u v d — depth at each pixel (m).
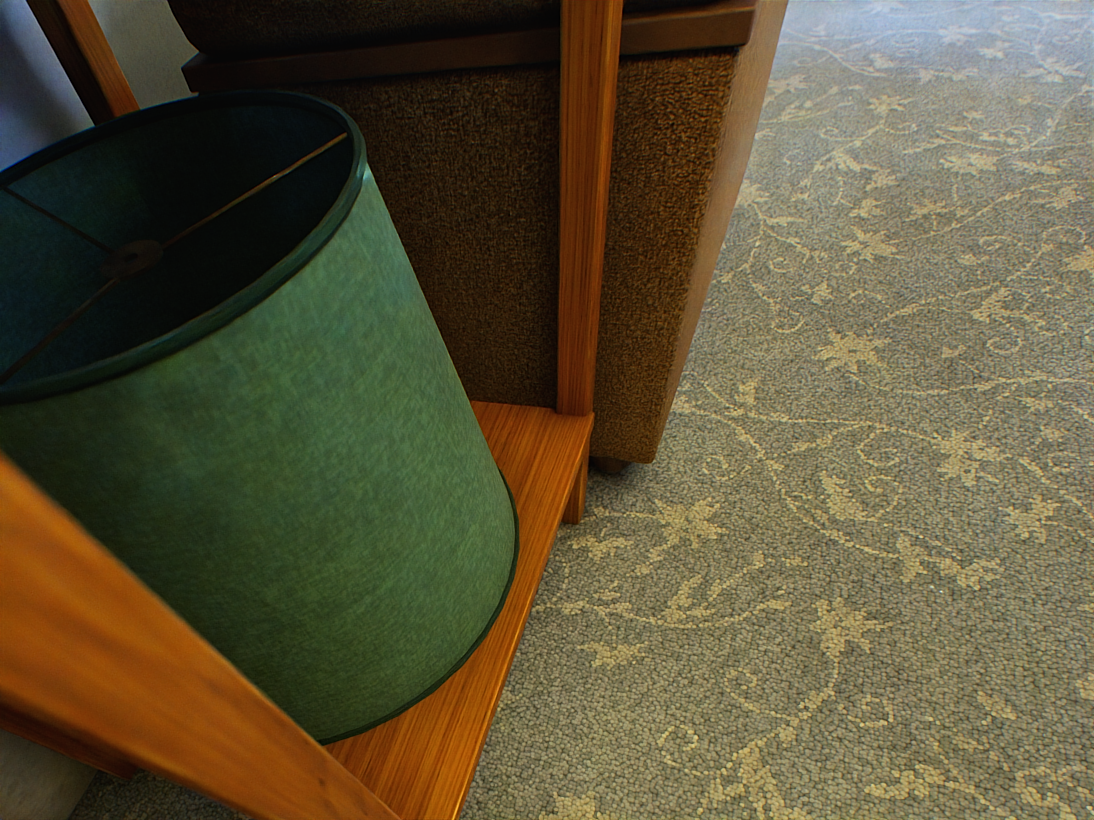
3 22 0.396
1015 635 0.493
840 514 0.579
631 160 0.375
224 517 0.260
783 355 0.696
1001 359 0.634
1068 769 0.440
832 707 0.492
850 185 0.829
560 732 0.525
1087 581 0.504
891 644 0.509
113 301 0.404
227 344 0.218
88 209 0.356
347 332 0.249
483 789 0.513
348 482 0.280
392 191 0.446
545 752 0.519
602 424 0.562
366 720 0.395
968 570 0.528
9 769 0.505
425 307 0.314
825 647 0.518
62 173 0.335
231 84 0.423
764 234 0.812
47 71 0.426
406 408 0.291
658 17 0.316
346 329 0.248
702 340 0.733
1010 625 0.498
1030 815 0.430
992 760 0.452
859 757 0.470
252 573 0.286
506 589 0.429
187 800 0.560
